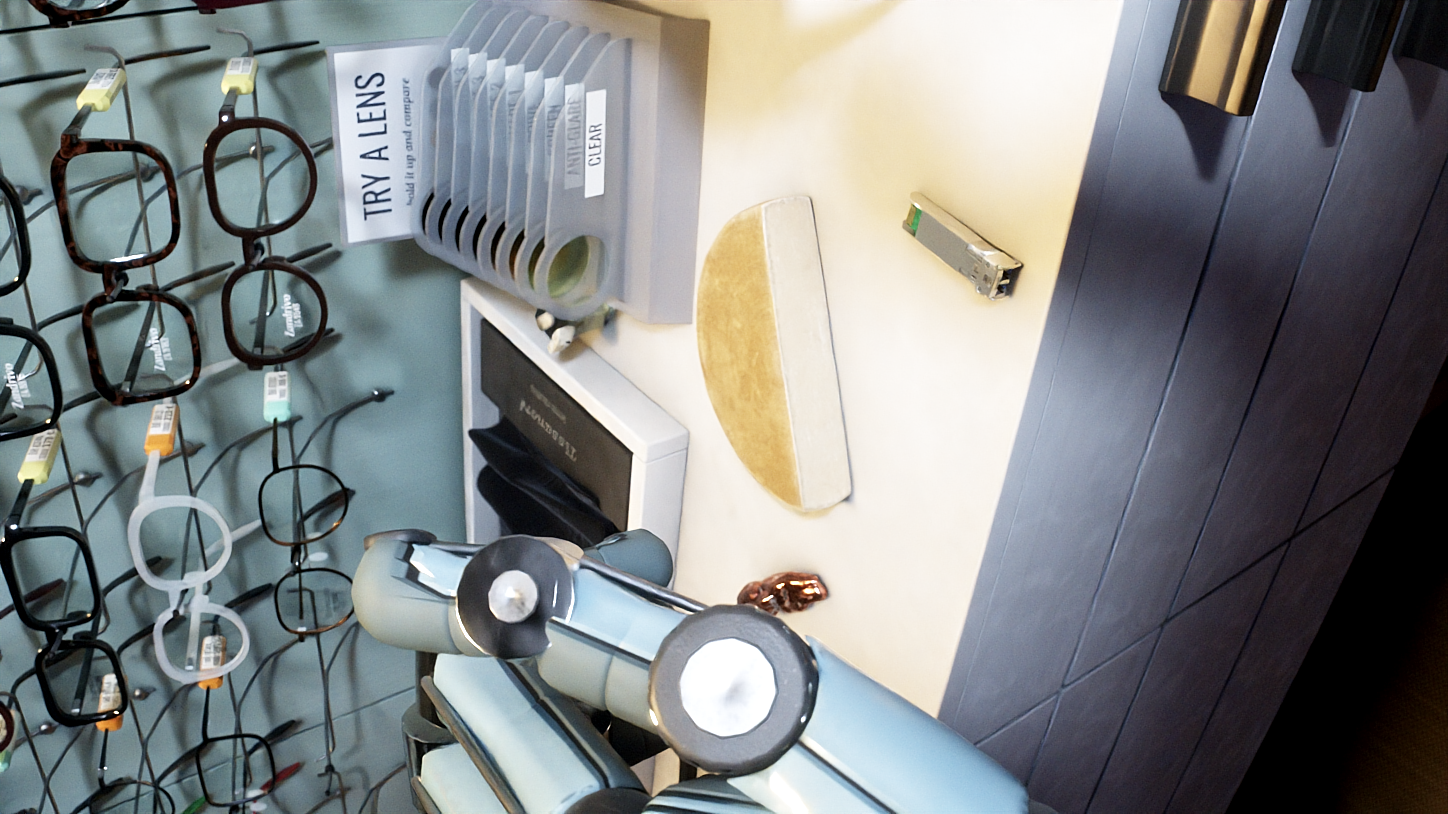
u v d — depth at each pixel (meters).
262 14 0.622
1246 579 0.754
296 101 0.659
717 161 0.567
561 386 0.698
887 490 0.534
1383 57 0.441
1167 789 0.898
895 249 0.488
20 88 0.564
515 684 0.187
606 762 0.167
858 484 0.549
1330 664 1.205
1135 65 0.396
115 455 0.694
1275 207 0.516
